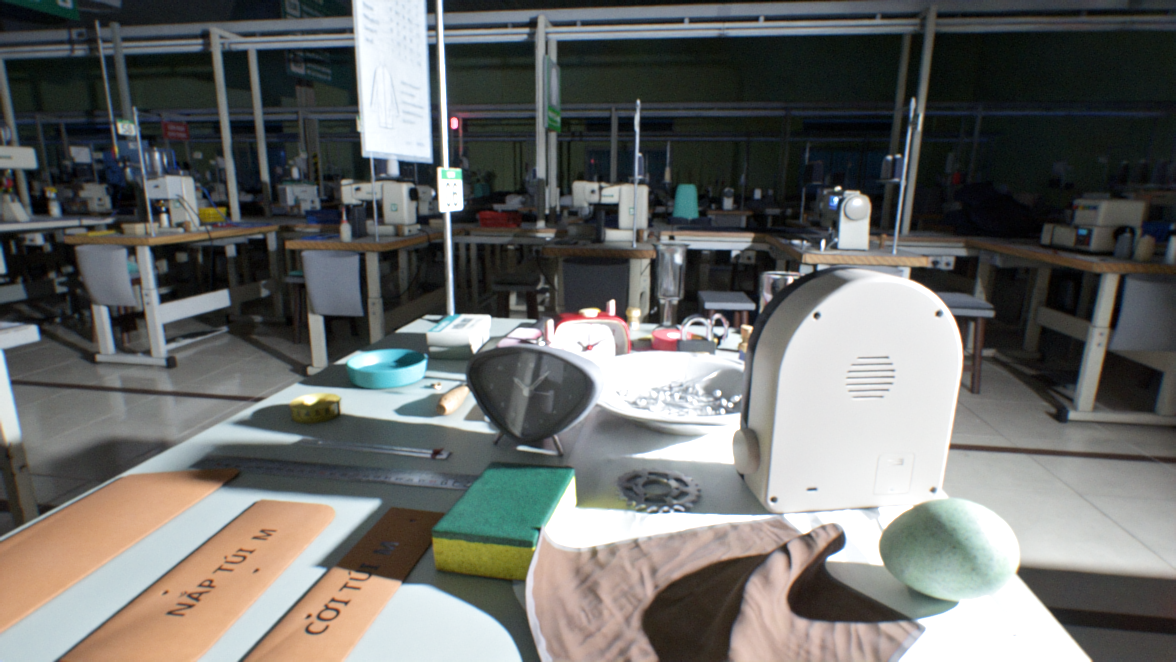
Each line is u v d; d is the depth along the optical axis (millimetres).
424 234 3595
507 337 919
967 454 2432
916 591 371
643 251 2853
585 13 4070
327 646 323
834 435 446
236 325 4327
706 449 573
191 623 338
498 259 4872
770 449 442
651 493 480
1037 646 329
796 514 460
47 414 2744
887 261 2699
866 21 3825
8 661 310
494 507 408
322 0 9140
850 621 344
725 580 380
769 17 3966
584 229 3325
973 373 3145
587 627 338
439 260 8235
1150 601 1559
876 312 427
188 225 3595
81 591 365
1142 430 2689
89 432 2554
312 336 3251
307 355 3742
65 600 357
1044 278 3654
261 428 614
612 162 8760
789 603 352
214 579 376
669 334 936
